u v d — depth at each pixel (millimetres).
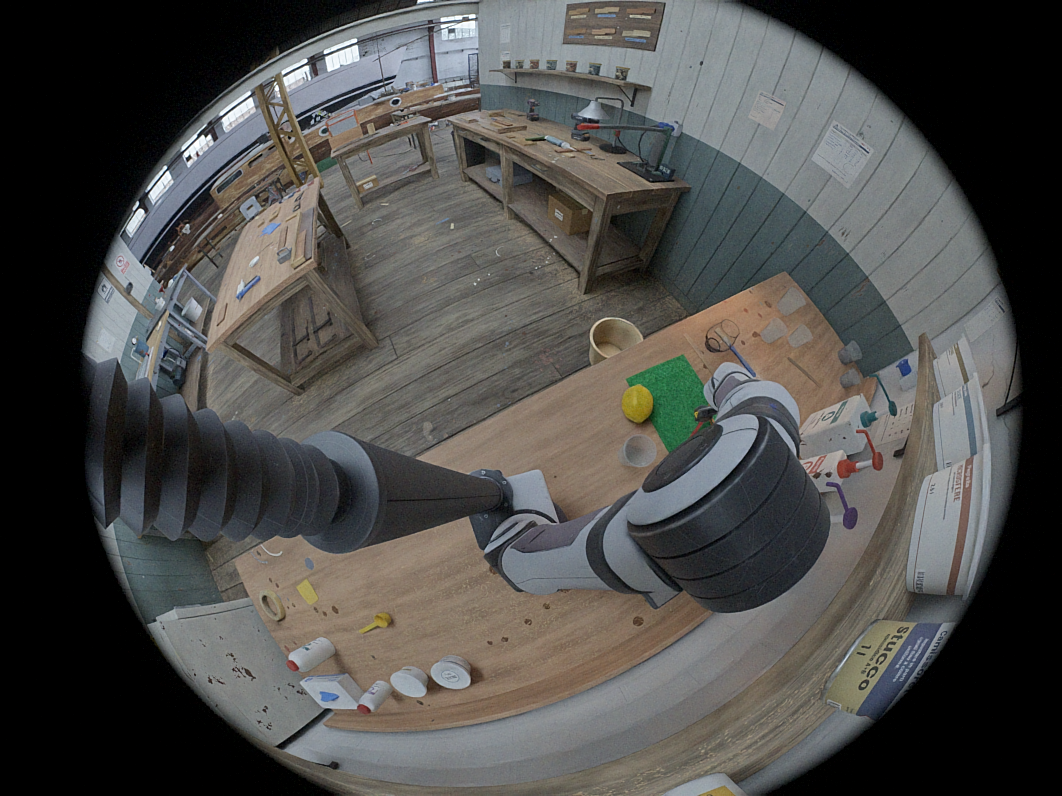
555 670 482
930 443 148
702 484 76
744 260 1250
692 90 638
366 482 89
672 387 737
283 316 1578
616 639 519
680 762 53
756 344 815
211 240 2265
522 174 2053
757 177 826
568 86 1124
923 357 222
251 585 447
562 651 505
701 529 72
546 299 1878
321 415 1533
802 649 100
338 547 80
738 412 133
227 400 1499
